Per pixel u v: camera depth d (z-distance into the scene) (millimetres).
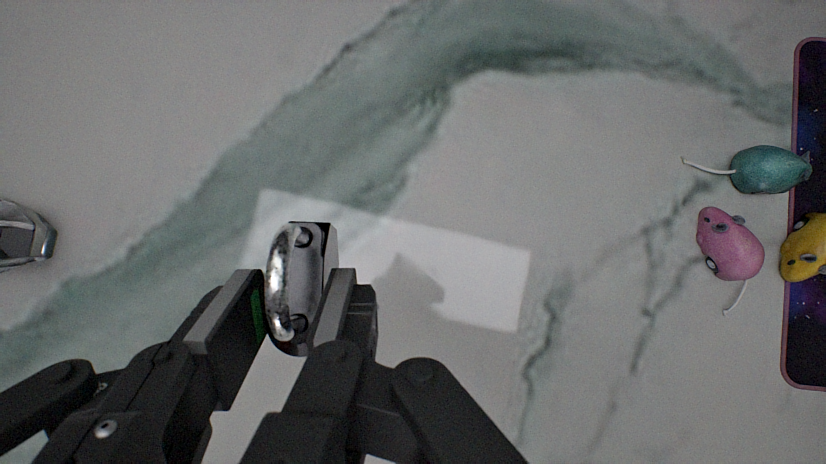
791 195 395
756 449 381
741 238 363
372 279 402
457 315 398
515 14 416
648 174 401
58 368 89
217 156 415
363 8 421
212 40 423
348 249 405
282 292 103
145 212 413
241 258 408
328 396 84
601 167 403
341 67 417
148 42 425
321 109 415
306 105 416
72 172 419
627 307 394
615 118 406
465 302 398
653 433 385
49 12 431
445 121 411
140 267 410
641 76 408
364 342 106
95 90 424
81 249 413
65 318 409
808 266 369
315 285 135
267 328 136
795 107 400
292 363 399
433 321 398
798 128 399
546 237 400
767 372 386
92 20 429
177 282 408
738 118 402
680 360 389
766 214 395
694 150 401
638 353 390
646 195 400
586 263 397
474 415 79
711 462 382
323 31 420
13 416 80
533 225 401
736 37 408
